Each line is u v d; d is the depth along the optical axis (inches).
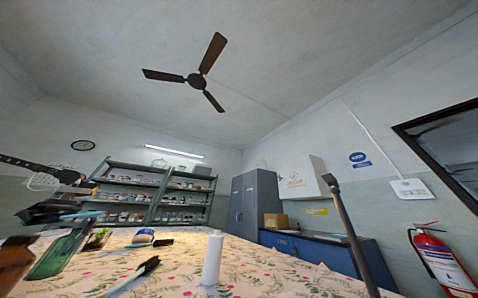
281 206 75.94
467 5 44.72
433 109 41.96
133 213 72.59
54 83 80.05
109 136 94.96
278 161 95.75
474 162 193.52
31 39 59.03
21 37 58.44
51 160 74.34
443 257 28.51
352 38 54.91
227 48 59.79
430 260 29.66
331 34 53.92
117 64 68.13
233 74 71.07
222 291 13.10
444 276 27.56
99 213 18.61
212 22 51.68
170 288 13.29
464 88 38.46
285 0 45.70
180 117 105.83
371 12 47.71
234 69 68.54
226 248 28.11
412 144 42.84
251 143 142.26
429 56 47.85
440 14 47.61
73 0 47.37
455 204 32.68
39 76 75.99
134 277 13.69
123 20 52.00
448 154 173.16
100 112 100.19
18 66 69.92
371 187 47.18
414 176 39.89
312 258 38.45
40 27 54.92
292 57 62.36
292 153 86.99
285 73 69.63
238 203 84.63
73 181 21.75
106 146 90.92
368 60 62.49
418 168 39.84
